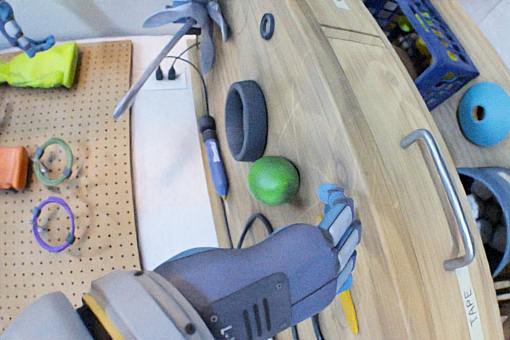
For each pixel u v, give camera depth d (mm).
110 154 658
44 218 536
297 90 312
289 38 315
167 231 648
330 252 130
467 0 788
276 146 378
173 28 892
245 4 440
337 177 258
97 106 699
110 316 74
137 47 853
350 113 254
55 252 516
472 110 681
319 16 356
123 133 693
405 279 197
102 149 656
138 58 835
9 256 466
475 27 689
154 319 76
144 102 775
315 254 124
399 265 201
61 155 611
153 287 89
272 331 115
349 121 249
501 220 608
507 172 599
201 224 682
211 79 711
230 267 109
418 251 240
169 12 598
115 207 609
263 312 109
